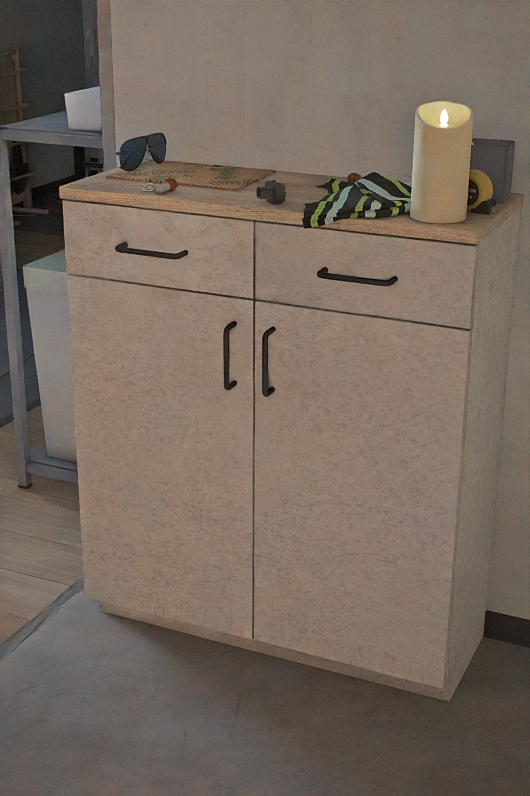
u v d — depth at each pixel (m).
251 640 2.372
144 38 2.302
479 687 2.270
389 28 2.101
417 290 1.922
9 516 2.907
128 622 2.472
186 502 2.256
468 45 2.055
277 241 1.996
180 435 2.210
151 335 2.163
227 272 2.055
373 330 1.978
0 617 2.487
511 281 2.131
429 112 1.899
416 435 2.010
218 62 2.255
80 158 6.441
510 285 2.128
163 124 2.347
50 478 3.106
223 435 2.171
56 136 2.661
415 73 2.109
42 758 2.070
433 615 2.115
